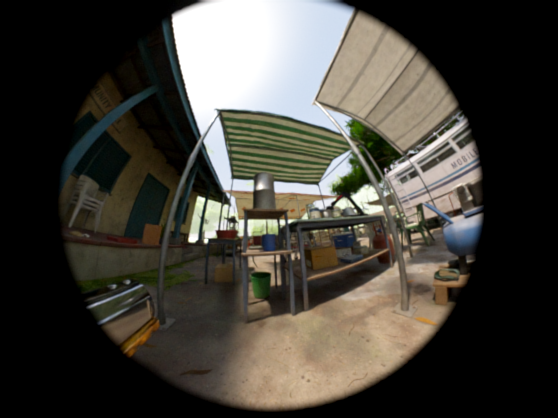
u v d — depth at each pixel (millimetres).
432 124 904
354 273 1042
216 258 2821
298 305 645
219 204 20700
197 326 365
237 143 2167
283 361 205
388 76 747
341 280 950
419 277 412
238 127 1652
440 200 1350
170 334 242
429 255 605
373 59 549
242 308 626
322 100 1276
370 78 831
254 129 1689
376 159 4816
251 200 7202
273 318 514
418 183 2045
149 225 1265
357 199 22229
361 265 1246
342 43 470
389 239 1069
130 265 706
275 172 2856
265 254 665
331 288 826
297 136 1795
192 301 614
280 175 3000
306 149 2257
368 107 1483
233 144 2217
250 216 949
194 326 358
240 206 7632
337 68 789
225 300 721
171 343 194
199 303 609
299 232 806
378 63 578
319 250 924
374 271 913
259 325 448
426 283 305
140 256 891
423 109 827
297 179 3210
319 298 697
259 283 822
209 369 135
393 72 659
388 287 523
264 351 262
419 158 1913
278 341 322
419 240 1308
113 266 486
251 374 145
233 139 2020
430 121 892
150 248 1095
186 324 354
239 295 834
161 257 449
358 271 1066
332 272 711
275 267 1091
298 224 834
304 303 586
